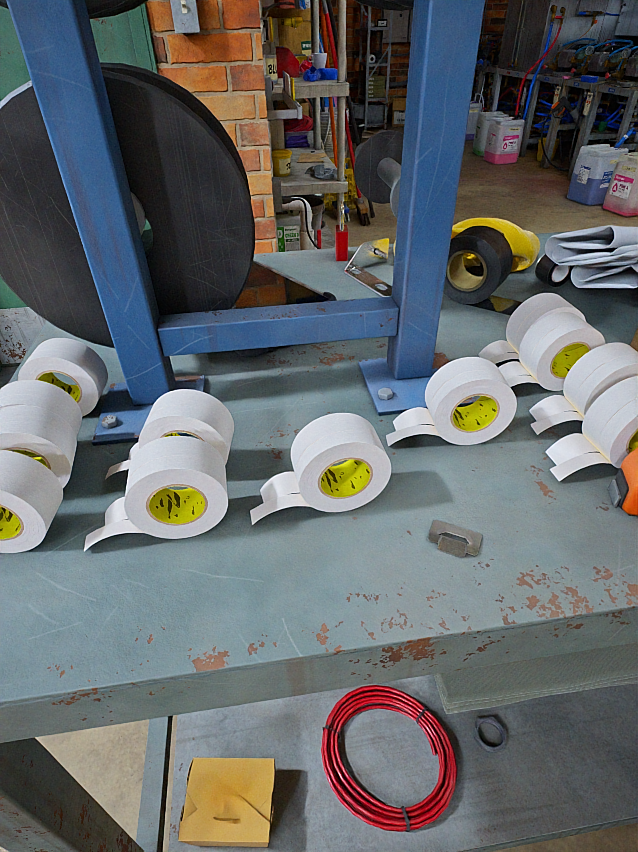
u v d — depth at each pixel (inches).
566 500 15.78
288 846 29.98
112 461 17.65
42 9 12.32
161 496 15.01
